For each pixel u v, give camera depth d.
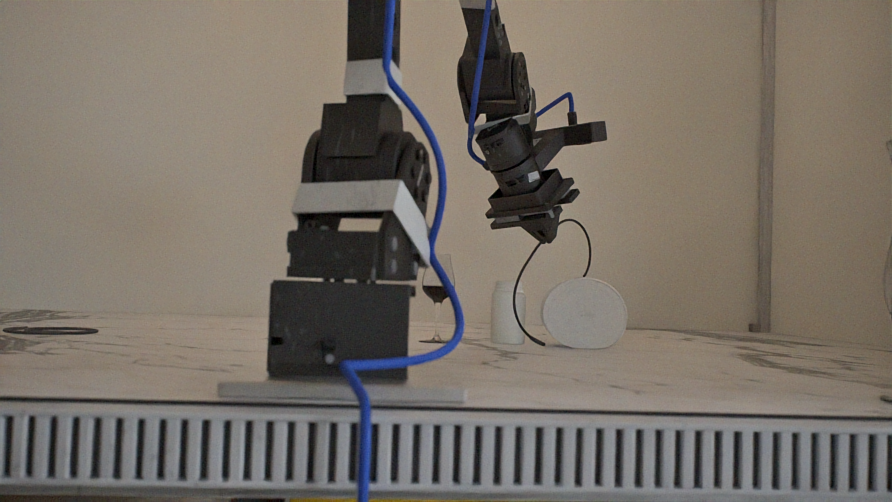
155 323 1.430
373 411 0.549
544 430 0.537
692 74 1.931
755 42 1.946
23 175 1.806
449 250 1.872
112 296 1.811
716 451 0.548
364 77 0.666
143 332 1.192
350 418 0.526
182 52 1.842
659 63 1.926
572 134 1.160
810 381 0.816
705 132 1.929
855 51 1.601
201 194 1.834
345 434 0.527
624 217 1.906
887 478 0.556
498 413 0.559
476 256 1.876
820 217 1.705
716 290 1.916
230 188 1.839
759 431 0.547
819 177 1.714
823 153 1.703
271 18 1.861
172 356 0.847
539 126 1.899
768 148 1.923
